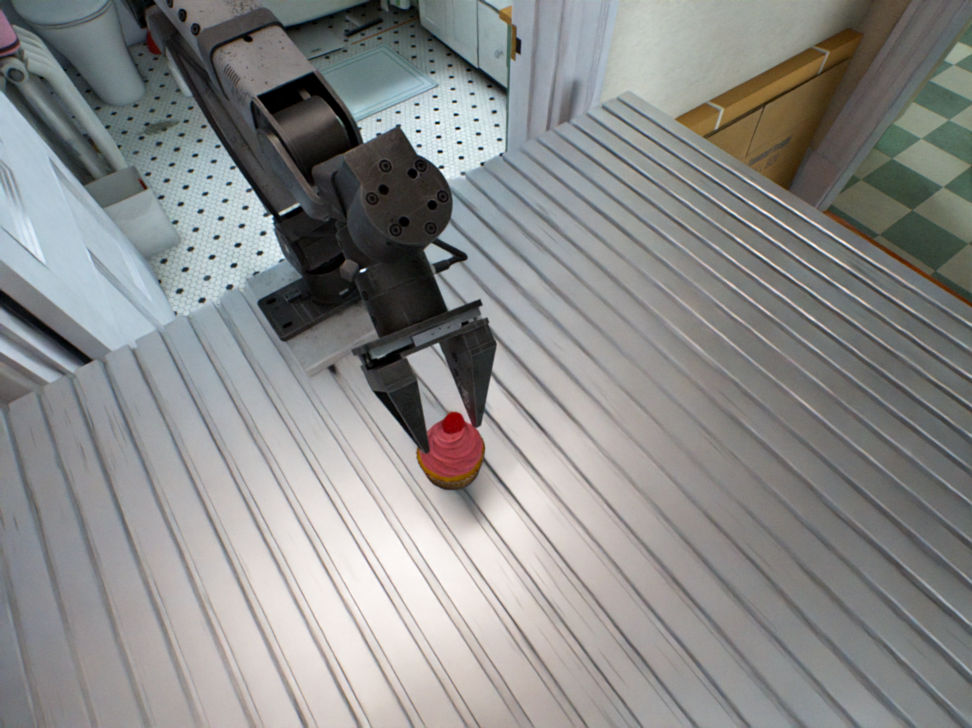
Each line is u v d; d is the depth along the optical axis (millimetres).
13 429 608
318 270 605
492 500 544
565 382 616
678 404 607
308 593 499
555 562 511
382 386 382
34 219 983
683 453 580
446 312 393
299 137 363
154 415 601
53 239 1020
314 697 455
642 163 822
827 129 1763
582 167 819
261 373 643
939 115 2342
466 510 538
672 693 452
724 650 469
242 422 595
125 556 519
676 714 454
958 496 542
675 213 763
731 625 479
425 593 497
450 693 465
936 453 564
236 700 454
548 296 685
